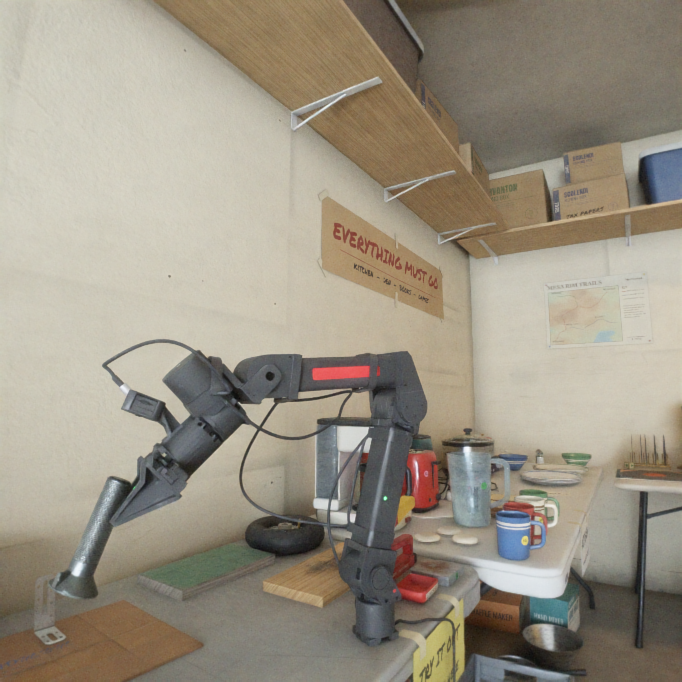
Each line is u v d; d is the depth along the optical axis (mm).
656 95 2424
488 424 3183
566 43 2082
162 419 576
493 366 3209
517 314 3160
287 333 1531
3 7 844
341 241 1859
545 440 2975
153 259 1112
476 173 2360
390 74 1434
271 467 1419
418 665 682
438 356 2701
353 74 1436
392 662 634
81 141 972
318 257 1716
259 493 1366
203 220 1254
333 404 1734
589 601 2453
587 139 2883
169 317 1141
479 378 3252
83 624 716
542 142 2934
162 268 1132
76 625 712
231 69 1383
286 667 620
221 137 1331
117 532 983
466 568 1000
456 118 2697
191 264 1210
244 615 776
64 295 925
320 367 681
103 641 667
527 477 2017
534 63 2222
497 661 1564
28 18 884
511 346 3159
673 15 1884
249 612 787
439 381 2688
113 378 566
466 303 3243
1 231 831
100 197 1003
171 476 504
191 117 1239
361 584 671
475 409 3243
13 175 853
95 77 1005
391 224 2277
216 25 1234
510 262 3224
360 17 1367
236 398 661
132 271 1061
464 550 1123
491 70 2282
